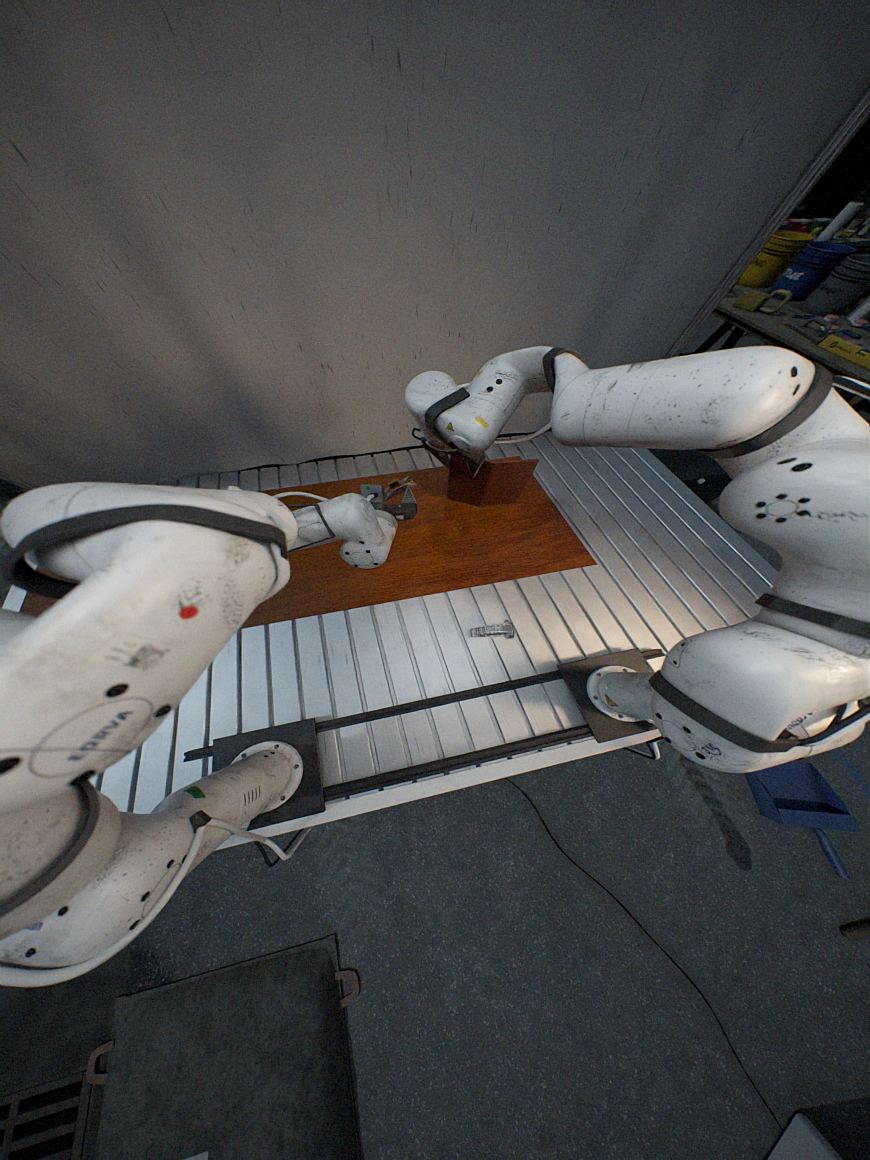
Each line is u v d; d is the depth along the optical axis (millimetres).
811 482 176
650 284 634
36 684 99
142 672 124
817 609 219
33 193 384
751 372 192
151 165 382
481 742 534
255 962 967
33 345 531
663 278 625
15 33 296
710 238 573
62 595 170
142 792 496
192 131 368
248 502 240
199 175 399
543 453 934
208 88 344
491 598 679
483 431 376
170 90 342
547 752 529
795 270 1732
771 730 222
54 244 425
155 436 745
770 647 224
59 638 103
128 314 513
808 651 219
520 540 761
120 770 511
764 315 1722
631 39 368
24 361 547
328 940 993
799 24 379
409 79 363
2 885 151
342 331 600
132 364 582
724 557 738
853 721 224
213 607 148
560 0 334
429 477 877
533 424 955
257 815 462
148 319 527
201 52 325
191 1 300
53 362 560
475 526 784
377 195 444
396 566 721
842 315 1725
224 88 345
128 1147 756
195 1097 791
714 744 261
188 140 373
